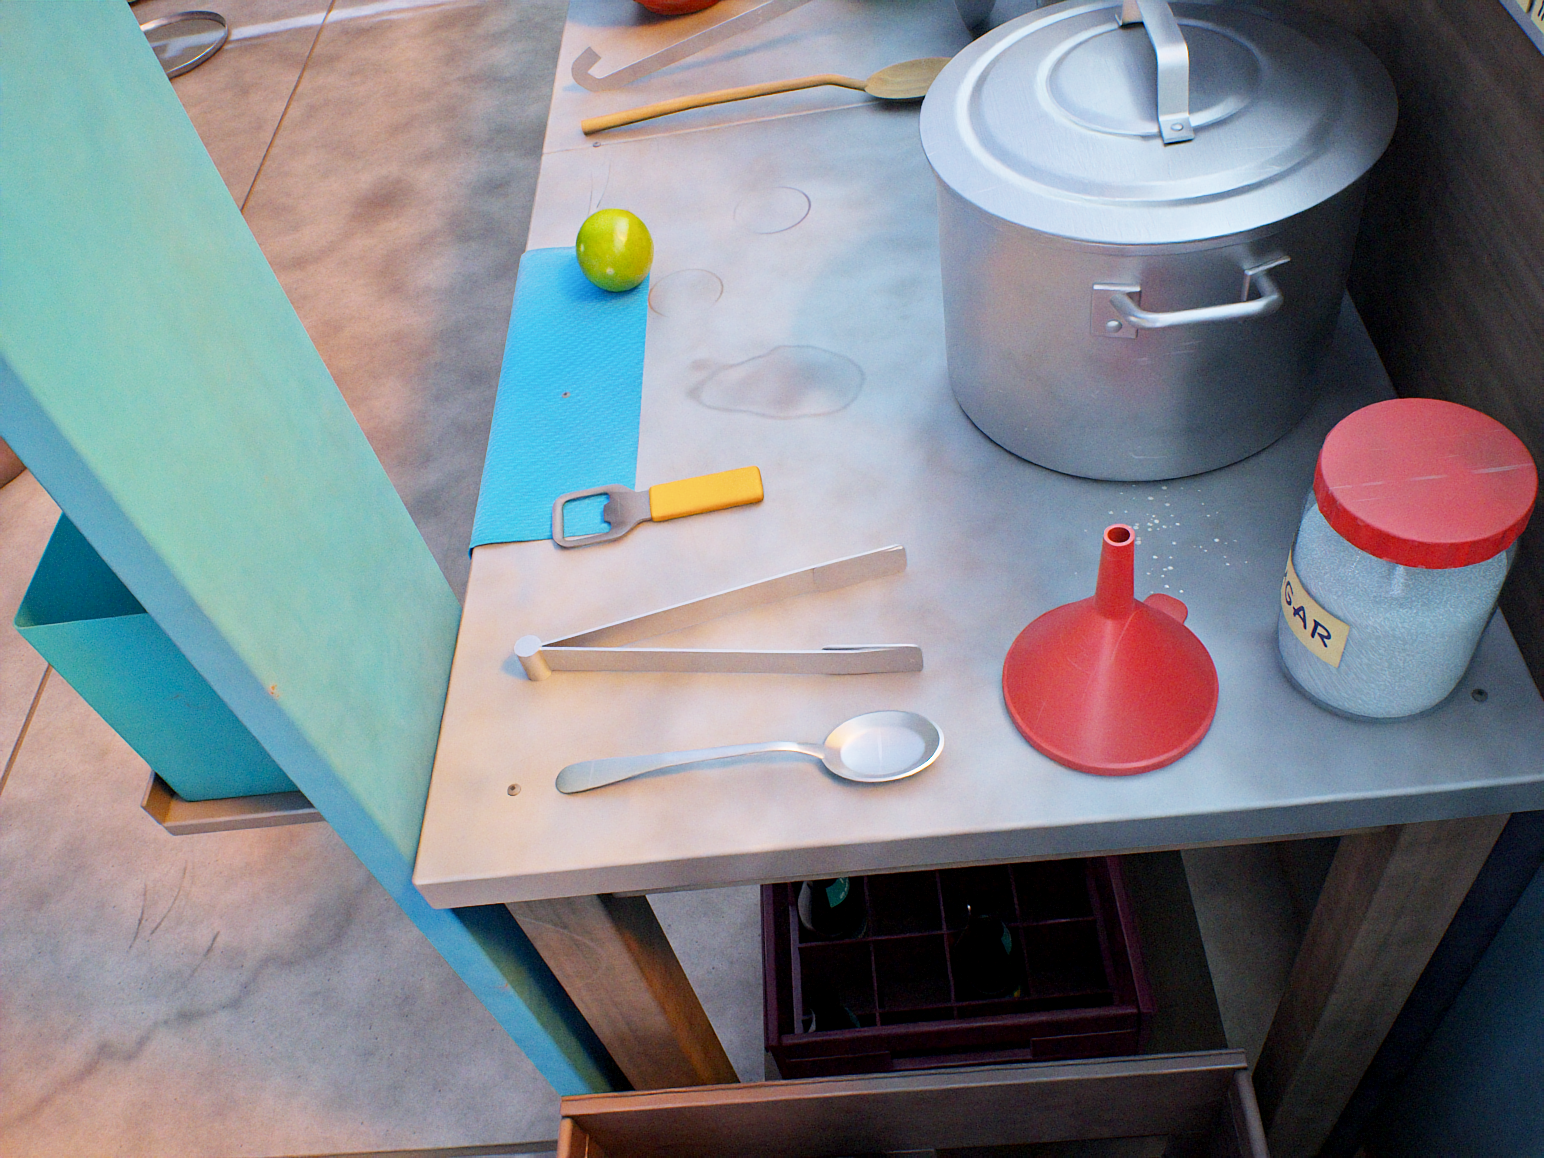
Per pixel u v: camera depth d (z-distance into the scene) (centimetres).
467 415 214.7
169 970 156.6
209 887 163.3
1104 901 108.4
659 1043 81.8
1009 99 63.0
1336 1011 79.4
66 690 189.0
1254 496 67.0
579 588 70.5
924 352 78.4
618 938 70.0
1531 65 51.3
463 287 238.2
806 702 63.2
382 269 246.1
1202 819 56.8
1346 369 71.8
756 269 86.4
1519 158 53.3
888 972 123.0
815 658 63.0
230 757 57.2
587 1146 78.6
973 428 73.5
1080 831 57.5
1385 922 69.8
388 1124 140.2
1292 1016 87.3
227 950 157.1
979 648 63.6
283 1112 142.9
